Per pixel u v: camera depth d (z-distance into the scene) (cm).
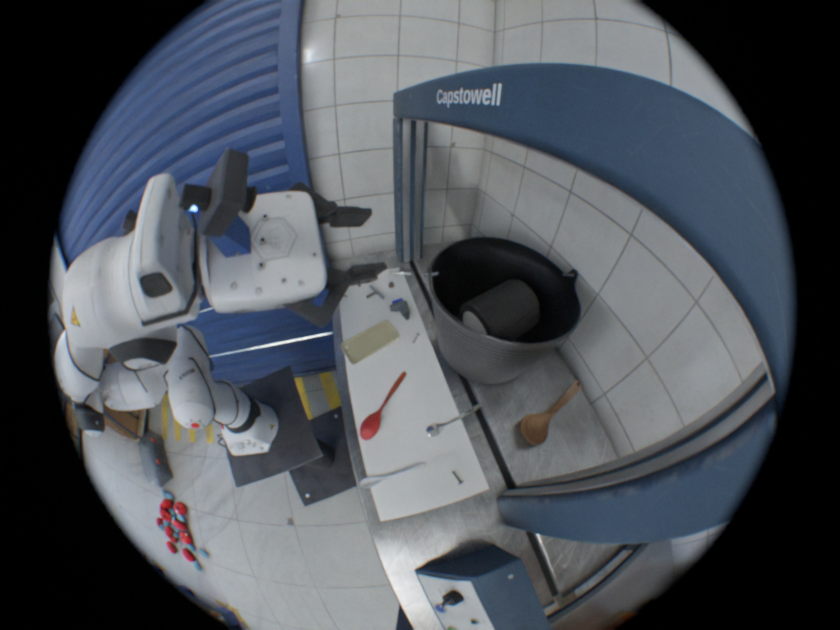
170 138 28.3
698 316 21.0
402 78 50.6
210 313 80.8
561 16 15.5
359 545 69.1
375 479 37.7
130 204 30.1
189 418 23.9
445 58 47.0
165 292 8.4
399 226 74.8
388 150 69.1
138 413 69.9
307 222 17.8
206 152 40.5
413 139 54.8
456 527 31.4
